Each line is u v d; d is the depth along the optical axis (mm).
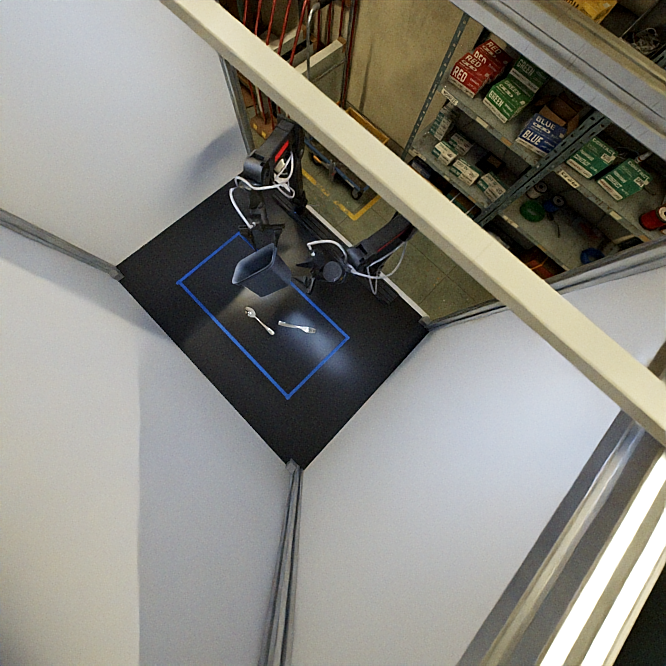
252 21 2133
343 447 819
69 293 685
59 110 626
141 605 288
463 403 493
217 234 1136
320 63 1744
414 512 376
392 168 209
